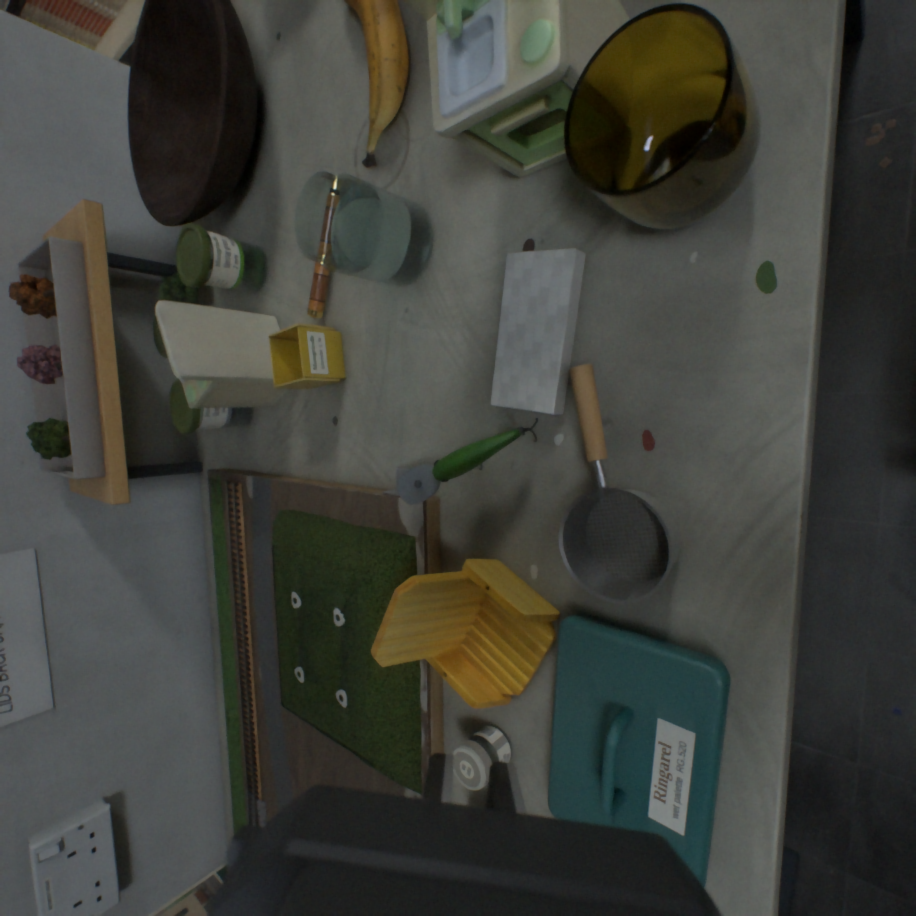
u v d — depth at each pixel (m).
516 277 0.364
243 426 0.666
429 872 0.110
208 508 0.757
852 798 0.948
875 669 0.906
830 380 0.905
